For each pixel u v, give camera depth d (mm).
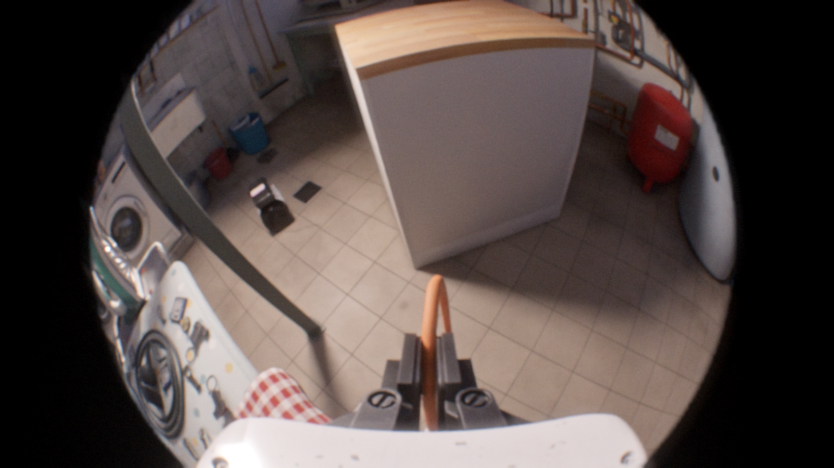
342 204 1675
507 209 1226
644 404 790
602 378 930
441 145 879
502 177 1065
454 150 908
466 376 105
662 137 1058
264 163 2084
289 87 2481
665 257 1150
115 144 1128
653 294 1066
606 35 1212
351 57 676
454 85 729
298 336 1252
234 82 1979
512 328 1139
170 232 1550
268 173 1994
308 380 1127
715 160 703
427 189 1006
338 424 78
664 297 1038
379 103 715
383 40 729
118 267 331
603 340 1021
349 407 1044
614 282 1153
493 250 1360
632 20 875
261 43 1973
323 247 1520
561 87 803
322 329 1252
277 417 257
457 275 1317
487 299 1230
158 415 247
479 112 818
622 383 889
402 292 1311
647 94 1036
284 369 1164
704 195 904
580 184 1506
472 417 75
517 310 1178
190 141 1887
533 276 1252
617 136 1711
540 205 1278
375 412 79
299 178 1885
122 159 988
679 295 1014
